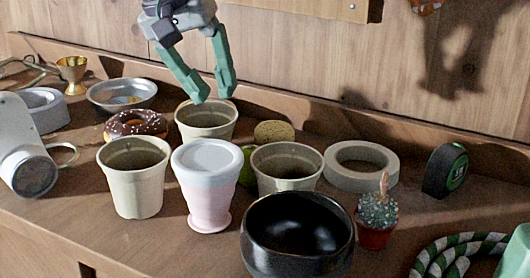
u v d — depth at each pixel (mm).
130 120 873
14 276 778
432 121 823
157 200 687
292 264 511
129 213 679
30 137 722
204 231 660
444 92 795
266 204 608
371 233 617
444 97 798
